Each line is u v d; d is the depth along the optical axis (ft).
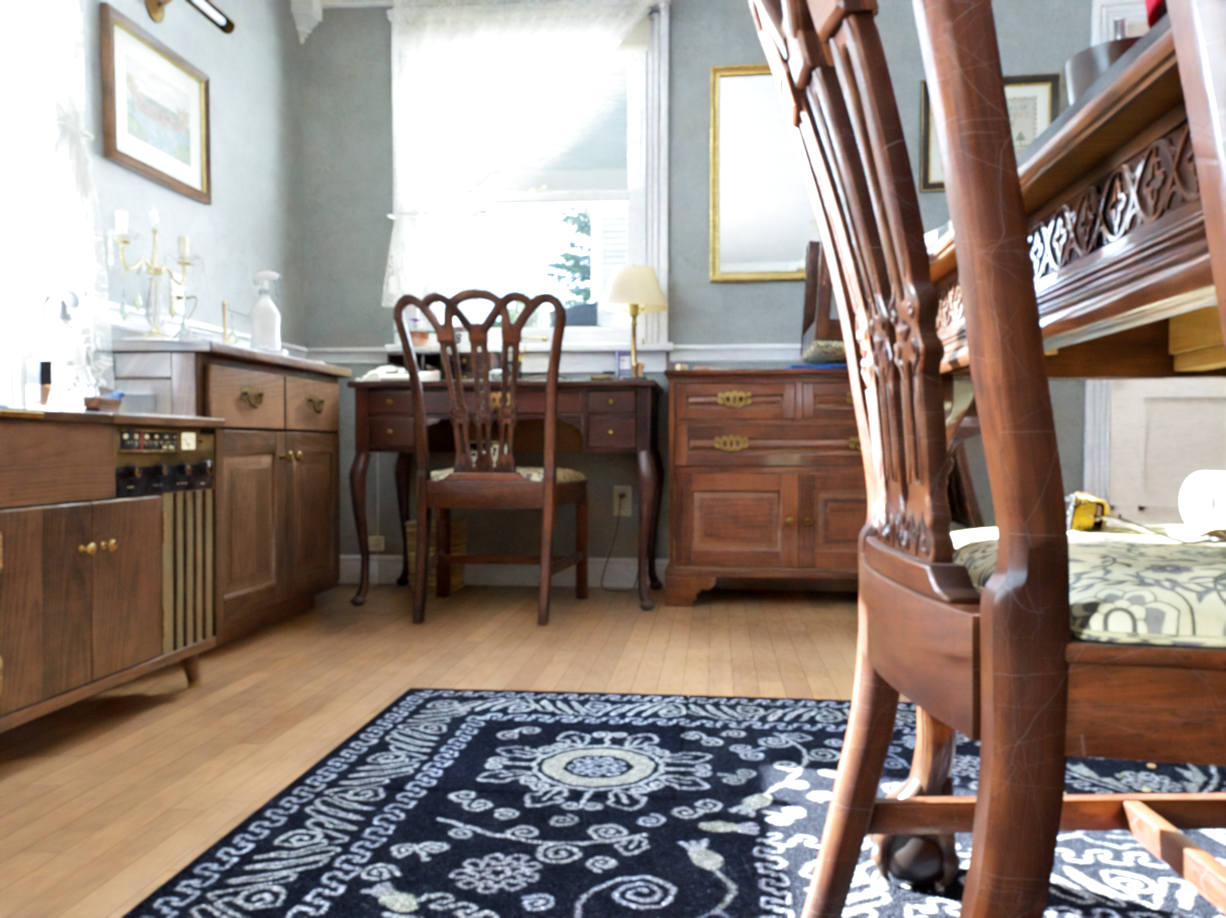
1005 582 2.007
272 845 4.333
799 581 11.905
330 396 10.271
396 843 4.342
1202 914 3.757
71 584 5.642
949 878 3.873
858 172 2.618
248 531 8.515
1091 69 2.360
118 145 8.650
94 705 6.726
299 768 5.393
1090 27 11.519
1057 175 2.254
